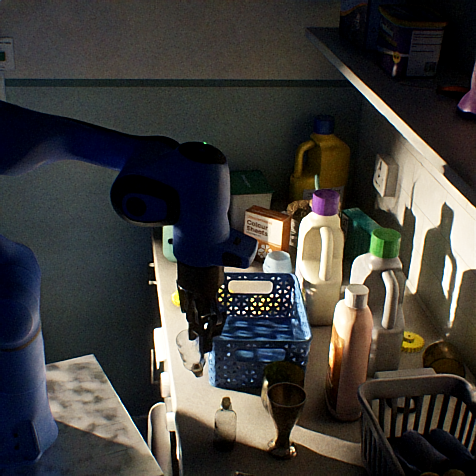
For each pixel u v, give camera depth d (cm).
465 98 142.9
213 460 142.3
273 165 241.0
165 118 229.8
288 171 242.6
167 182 120.8
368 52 182.5
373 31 180.7
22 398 155.2
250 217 205.4
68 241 242.2
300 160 227.5
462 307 171.7
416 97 152.1
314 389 161.8
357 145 240.6
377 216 224.4
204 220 122.6
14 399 154.7
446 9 178.2
